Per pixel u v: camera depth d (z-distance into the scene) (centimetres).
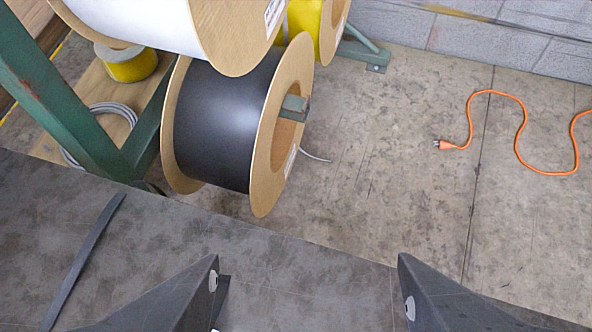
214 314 45.5
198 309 10.7
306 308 47.3
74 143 66.9
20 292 49.2
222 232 51.8
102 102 141.2
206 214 53.0
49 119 61.6
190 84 85.6
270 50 90.1
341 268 49.3
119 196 54.2
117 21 52.3
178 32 50.2
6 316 48.0
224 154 86.5
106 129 139.2
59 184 55.6
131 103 143.8
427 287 10.5
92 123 68.5
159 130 89.1
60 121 61.7
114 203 53.4
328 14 111.3
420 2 159.6
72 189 55.2
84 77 149.8
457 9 157.1
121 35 56.9
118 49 148.9
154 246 51.2
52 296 48.9
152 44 57.0
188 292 10.4
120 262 50.5
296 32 110.9
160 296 10.2
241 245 50.9
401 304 47.2
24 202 54.6
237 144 84.7
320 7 104.2
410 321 11.5
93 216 53.3
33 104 58.7
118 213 53.4
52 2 50.9
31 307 48.4
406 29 172.3
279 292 48.2
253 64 66.6
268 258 50.1
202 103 84.9
